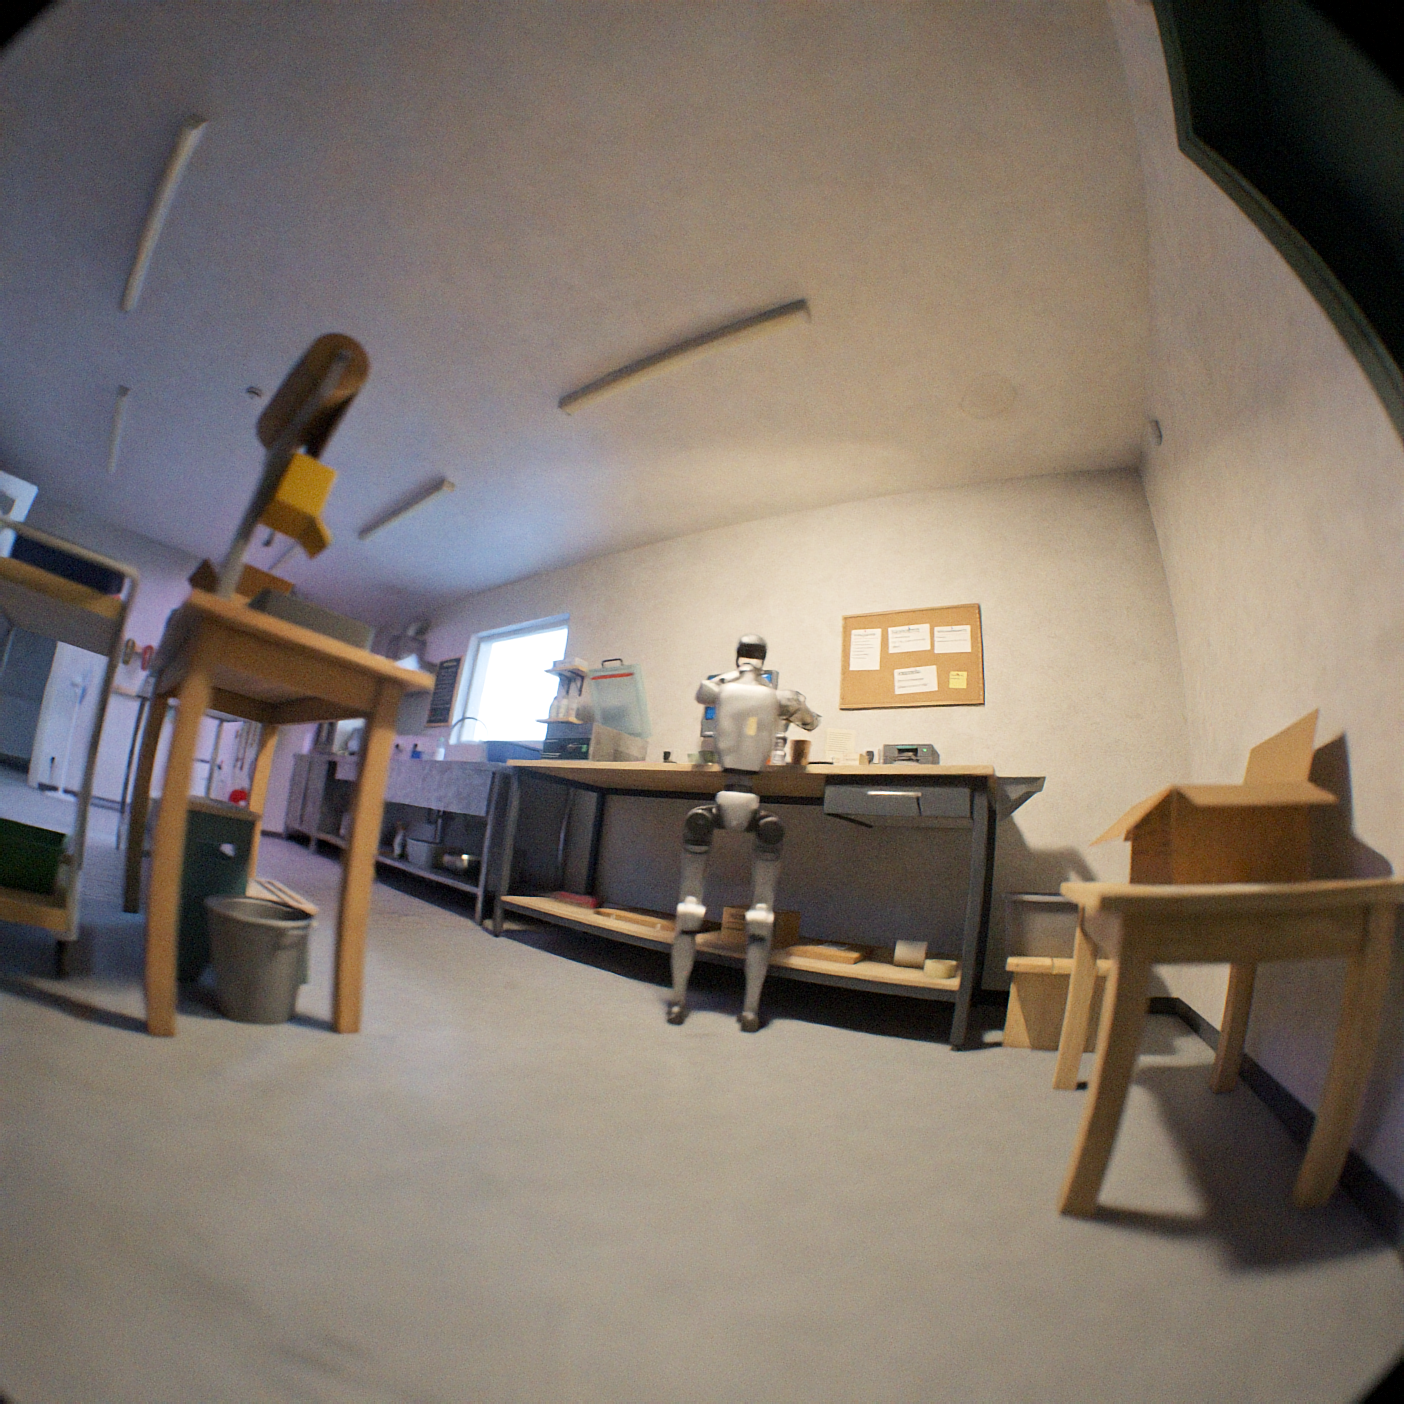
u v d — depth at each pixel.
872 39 0.678
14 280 0.818
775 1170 0.799
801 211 1.319
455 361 2.113
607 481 3.024
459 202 1.309
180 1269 0.251
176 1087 0.587
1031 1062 1.280
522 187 1.274
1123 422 1.822
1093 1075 0.634
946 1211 0.628
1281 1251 0.240
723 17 0.680
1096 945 1.117
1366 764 0.541
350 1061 0.946
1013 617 2.314
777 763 2.095
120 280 1.179
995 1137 0.865
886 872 2.387
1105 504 2.131
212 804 1.160
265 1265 0.327
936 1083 1.197
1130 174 0.794
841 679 2.712
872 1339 0.367
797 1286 0.482
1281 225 0.355
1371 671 0.519
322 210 1.226
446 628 4.917
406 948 2.030
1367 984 0.368
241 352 1.854
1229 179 0.415
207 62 0.461
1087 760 2.004
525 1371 0.302
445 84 0.848
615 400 2.366
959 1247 0.527
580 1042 1.383
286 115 0.795
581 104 0.977
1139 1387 0.165
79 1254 0.174
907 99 0.843
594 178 1.252
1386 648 0.464
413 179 1.184
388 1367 0.256
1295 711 0.847
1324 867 0.671
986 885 2.071
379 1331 0.302
